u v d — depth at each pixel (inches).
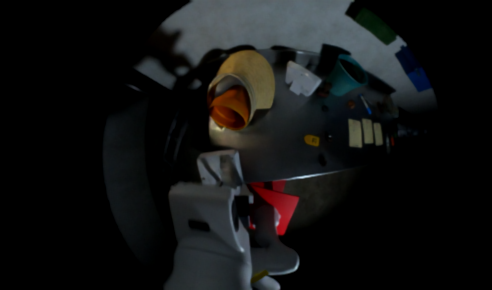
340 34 6.28
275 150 15.22
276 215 20.72
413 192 64.58
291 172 15.48
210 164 8.79
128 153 18.06
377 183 53.83
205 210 2.38
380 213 33.01
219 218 2.49
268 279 7.57
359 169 51.99
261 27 6.90
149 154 35.90
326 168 15.72
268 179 15.39
